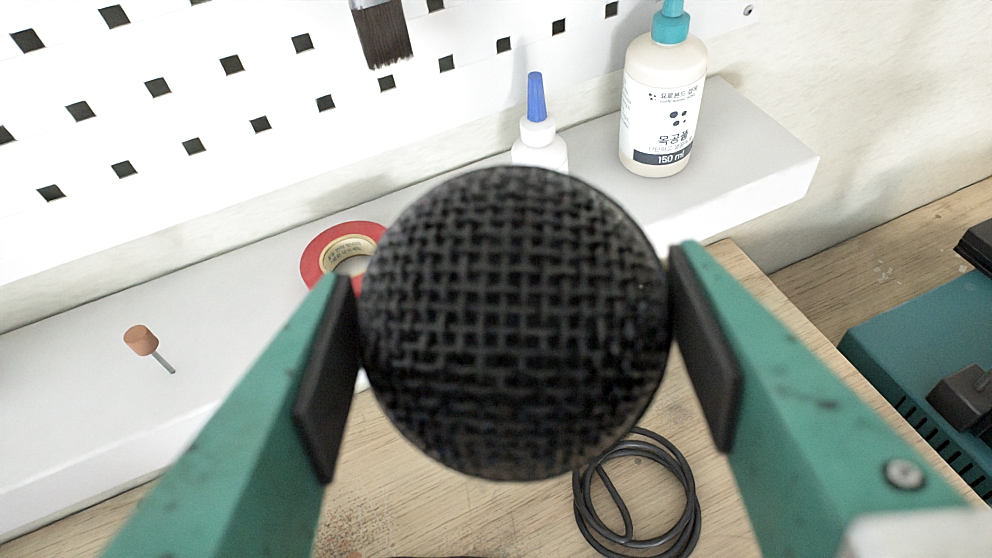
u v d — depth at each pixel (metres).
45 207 0.333
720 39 0.479
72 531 0.548
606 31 0.402
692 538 0.491
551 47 0.394
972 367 0.576
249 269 0.412
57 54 0.285
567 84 0.420
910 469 0.058
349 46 0.339
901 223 0.832
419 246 0.084
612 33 0.405
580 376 0.079
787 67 0.534
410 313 0.082
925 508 0.055
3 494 0.330
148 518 0.063
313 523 0.083
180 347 0.377
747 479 0.078
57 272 0.387
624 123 0.413
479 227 0.084
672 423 0.559
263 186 0.379
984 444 0.570
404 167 0.441
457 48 0.367
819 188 0.704
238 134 0.348
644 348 0.087
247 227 0.422
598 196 0.100
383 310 0.085
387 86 0.390
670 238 0.422
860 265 0.795
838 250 0.814
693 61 0.366
